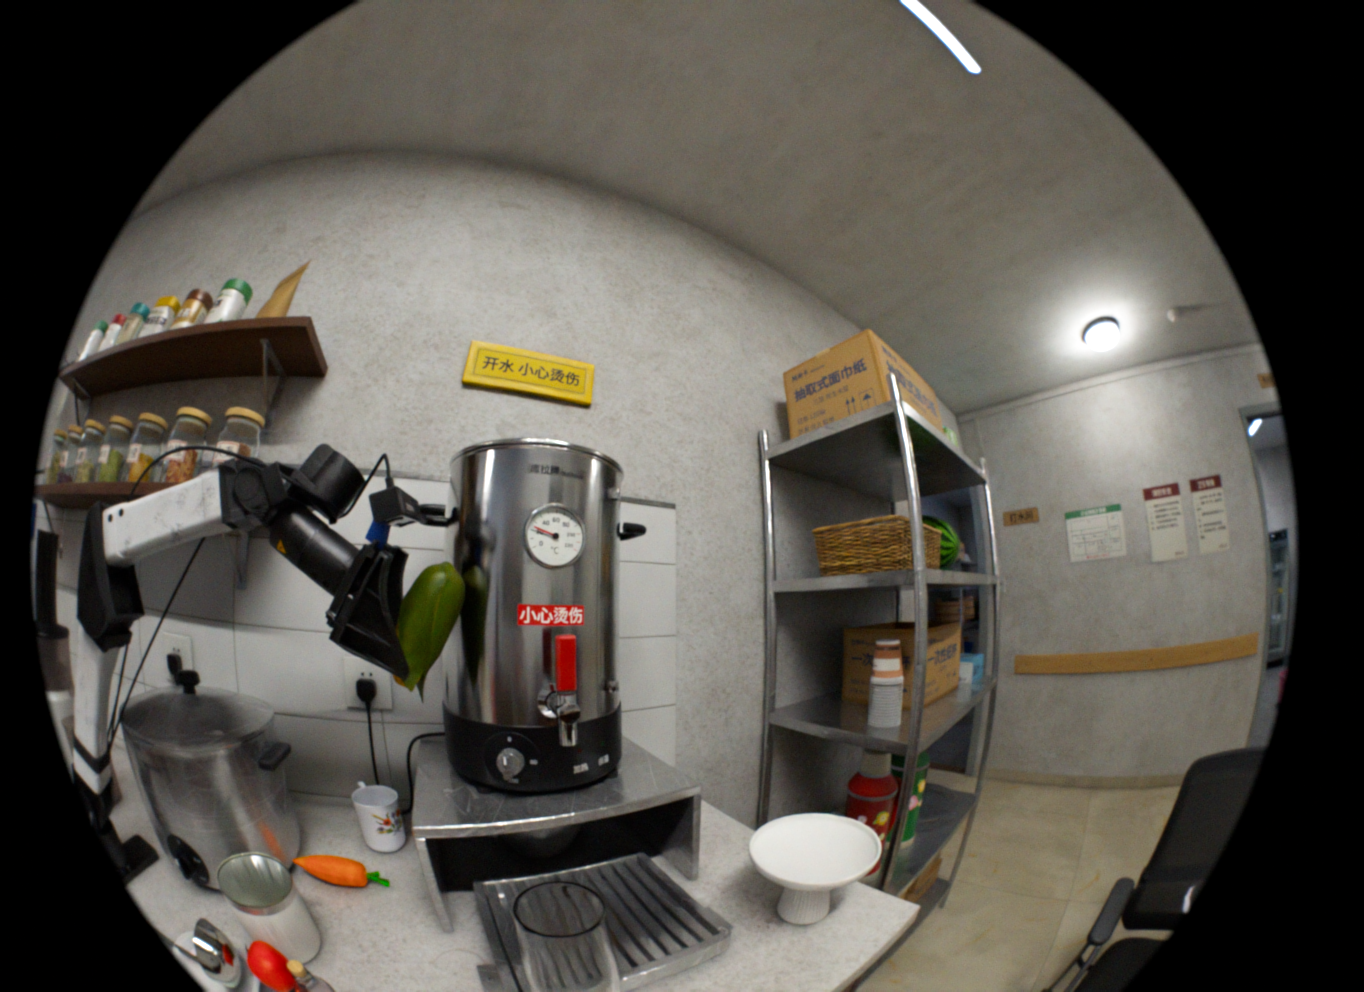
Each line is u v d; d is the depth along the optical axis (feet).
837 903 1.073
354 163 1.479
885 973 1.982
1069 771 4.041
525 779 1.228
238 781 0.648
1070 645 4.708
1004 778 5.338
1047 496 5.350
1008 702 5.742
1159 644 2.809
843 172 2.351
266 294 1.309
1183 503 2.389
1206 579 1.829
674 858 1.491
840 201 2.753
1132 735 2.934
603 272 2.748
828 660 3.607
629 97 1.715
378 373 1.849
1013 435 5.963
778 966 0.780
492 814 1.082
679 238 3.258
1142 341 2.293
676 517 2.853
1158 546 3.007
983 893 2.609
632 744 1.926
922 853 2.310
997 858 3.175
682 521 2.876
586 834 1.754
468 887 1.140
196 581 1.108
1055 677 4.894
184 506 0.556
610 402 2.671
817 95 1.492
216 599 1.194
